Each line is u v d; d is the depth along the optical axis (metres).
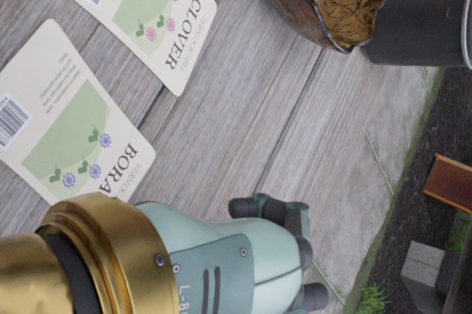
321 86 0.480
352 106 0.531
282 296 0.200
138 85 0.317
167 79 0.331
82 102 0.285
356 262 2.226
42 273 0.128
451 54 0.453
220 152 0.384
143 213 0.164
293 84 0.445
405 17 0.472
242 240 0.187
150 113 0.331
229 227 0.189
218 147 0.382
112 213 0.148
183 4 0.332
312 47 0.460
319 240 0.516
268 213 0.256
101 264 0.137
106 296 0.136
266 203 0.258
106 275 0.137
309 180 0.486
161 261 0.151
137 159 0.321
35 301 0.125
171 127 0.343
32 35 0.262
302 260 0.207
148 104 0.325
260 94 0.412
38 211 0.278
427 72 2.557
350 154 0.542
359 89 0.538
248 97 0.401
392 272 2.555
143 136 0.326
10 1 0.252
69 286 0.131
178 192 0.356
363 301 2.328
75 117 0.283
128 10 0.300
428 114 2.637
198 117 0.362
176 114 0.345
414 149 2.557
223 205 0.395
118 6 0.295
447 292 2.441
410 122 2.476
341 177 0.533
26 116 0.262
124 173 0.314
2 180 0.261
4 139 0.256
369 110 0.562
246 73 0.395
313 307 0.247
